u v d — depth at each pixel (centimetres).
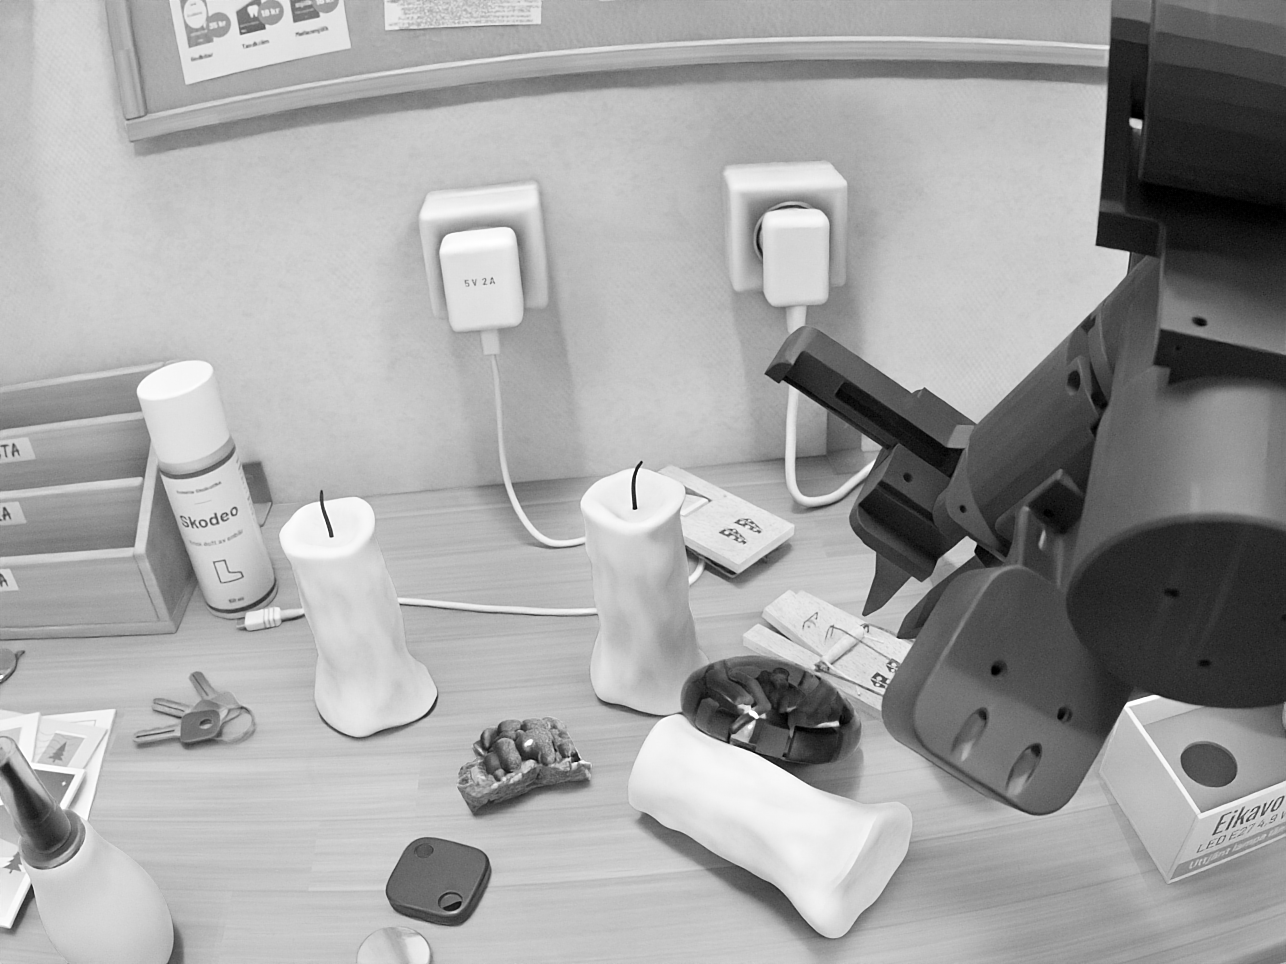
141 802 46.4
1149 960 35.8
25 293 59.0
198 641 56.9
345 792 47.1
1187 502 15.6
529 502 67.2
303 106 53.2
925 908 39.8
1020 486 26.0
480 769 45.1
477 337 63.9
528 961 39.0
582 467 69.5
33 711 51.9
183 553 59.8
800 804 39.1
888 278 63.6
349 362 64.1
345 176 57.5
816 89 56.7
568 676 53.4
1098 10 53.1
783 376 29.1
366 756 49.1
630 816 45.4
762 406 68.0
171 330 61.6
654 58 53.6
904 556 29.3
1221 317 16.7
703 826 40.7
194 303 60.8
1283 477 15.1
